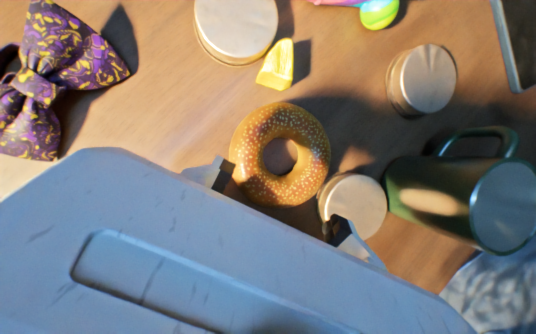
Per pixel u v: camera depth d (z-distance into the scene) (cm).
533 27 28.4
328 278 9.0
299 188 20.5
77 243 5.8
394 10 21.5
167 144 21.0
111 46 18.1
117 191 7.5
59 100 18.4
